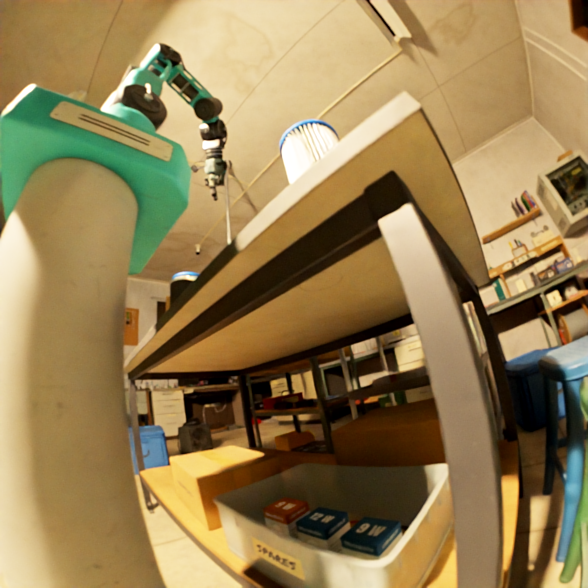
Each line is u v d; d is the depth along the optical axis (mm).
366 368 3224
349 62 1470
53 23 586
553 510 260
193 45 1166
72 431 126
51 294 149
